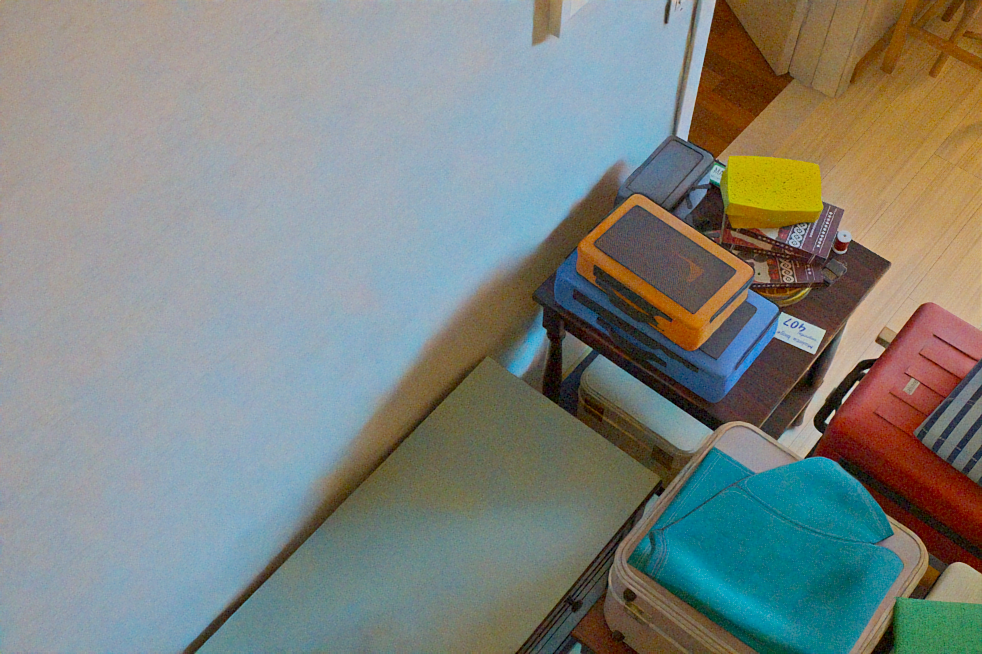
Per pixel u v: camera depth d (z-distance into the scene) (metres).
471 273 2.117
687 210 2.387
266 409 1.794
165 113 1.247
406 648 2.036
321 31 1.380
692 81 2.426
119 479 1.577
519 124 1.932
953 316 2.217
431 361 2.199
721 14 3.691
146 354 1.465
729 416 2.166
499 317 2.349
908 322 2.223
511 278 2.283
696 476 1.943
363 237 1.733
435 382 2.274
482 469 2.221
